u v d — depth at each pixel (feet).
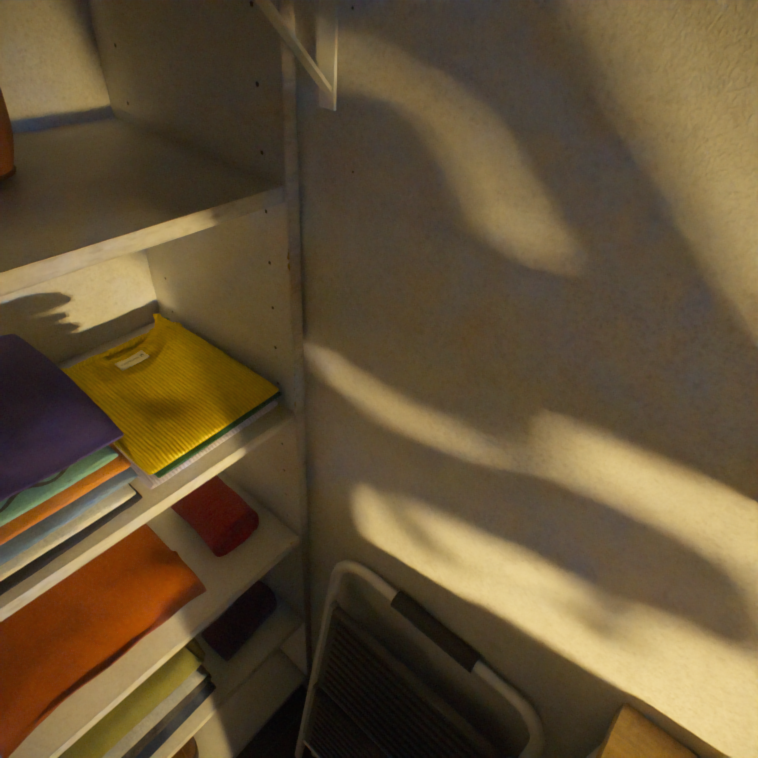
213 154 1.998
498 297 1.518
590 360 1.415
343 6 1.419
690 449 1.343
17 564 1.717
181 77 1.913
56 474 1.737
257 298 2.260
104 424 1.822
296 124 1.716
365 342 2.014
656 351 1.285
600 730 2.159
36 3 1.976
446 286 1.626
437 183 1.478
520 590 2.084
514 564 2.034
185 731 3.265
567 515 1.731
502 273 1.472
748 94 0.957
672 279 1.186
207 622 2.788
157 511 2.081
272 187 1.793
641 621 1.729
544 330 1.467
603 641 1.897
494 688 2.422
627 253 1.225
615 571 1.704
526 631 2.185
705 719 1.741
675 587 1.574
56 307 2.561
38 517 1.706
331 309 2.060
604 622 1.848
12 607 1.746
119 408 2.236
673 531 1.489
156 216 1.558
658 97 1.048
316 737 3.639
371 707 3.023
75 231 1.452
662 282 1.203
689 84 1.007
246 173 1.886
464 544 2.193
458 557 2.267
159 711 2.985
